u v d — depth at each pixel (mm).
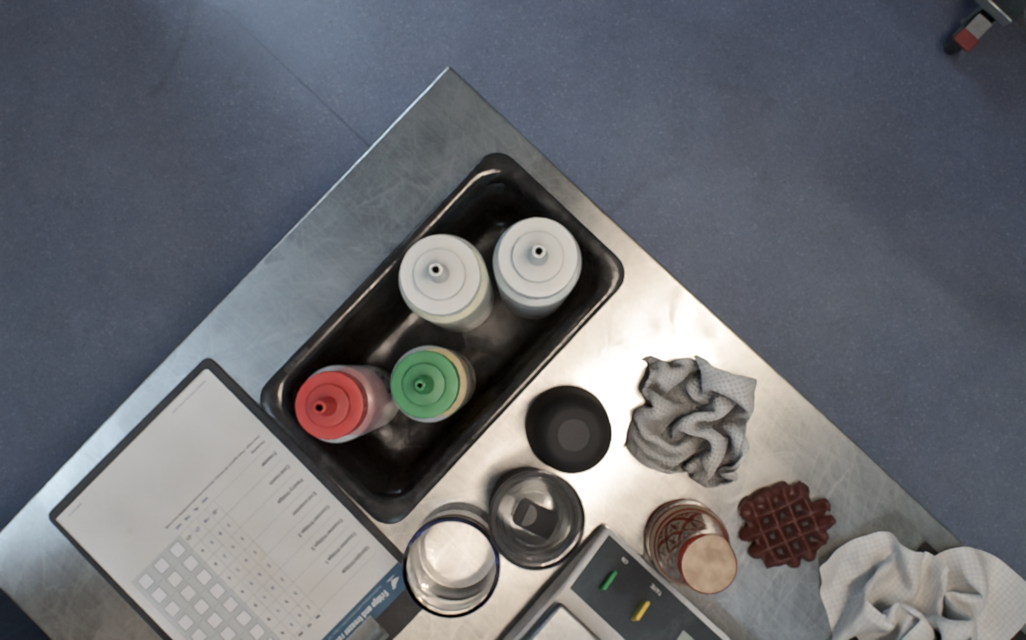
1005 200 1819
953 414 1793
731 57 1838
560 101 1833
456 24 1844
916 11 1844
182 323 1806
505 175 814
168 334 1805
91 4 1847
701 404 890
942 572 857
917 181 1822
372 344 897
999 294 1807
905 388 1796
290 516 888
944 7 1844
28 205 1821
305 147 1828
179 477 891
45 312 1808
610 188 1822
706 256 1813
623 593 845
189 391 896
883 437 1790
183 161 1827
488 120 917
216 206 1821
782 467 895
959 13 1843
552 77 1836
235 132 1830
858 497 893
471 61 1839
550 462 798
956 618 840
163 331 1805
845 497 893
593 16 1844
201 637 881
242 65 1839
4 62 1840
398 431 895
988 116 1830
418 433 895
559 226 683
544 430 793
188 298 1809
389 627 883
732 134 1829
